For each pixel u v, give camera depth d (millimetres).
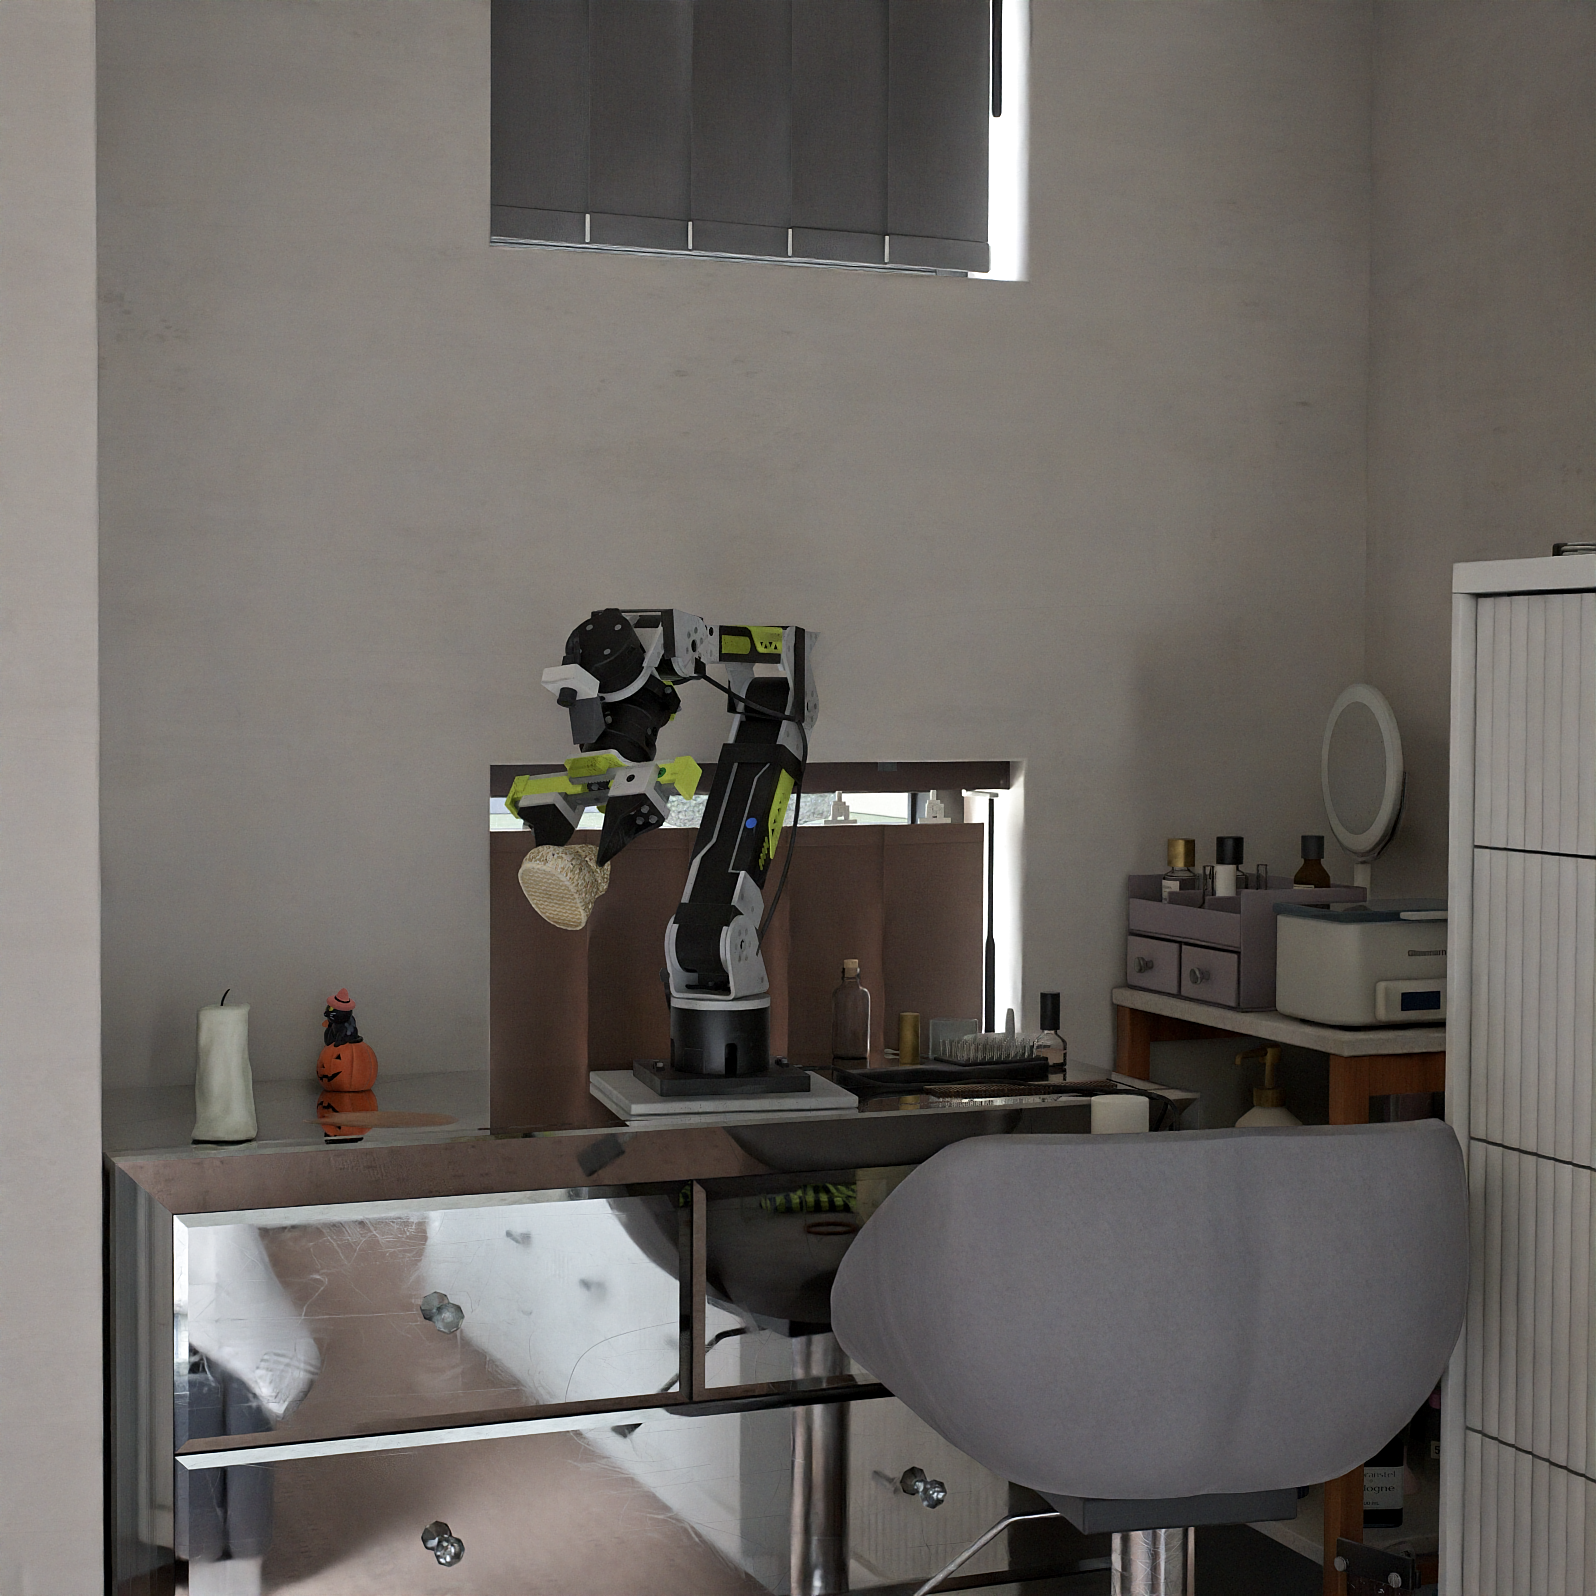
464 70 2722
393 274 2703
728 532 2847
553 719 2783
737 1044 2543
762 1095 2513
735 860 2570
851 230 2946
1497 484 2914
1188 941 2891
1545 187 2834
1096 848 3025
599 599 2796
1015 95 2991
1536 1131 2176
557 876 2261
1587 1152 2116
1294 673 3113
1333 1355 2032
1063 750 3005
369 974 2721
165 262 2619
